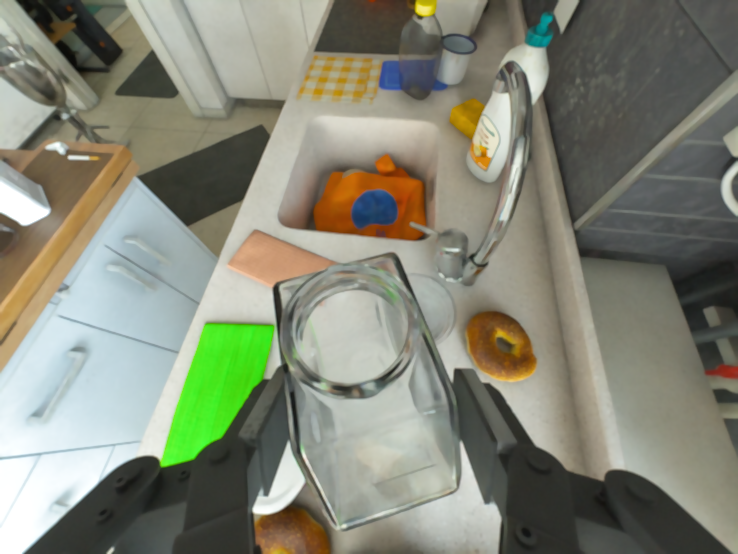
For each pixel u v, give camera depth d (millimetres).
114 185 753
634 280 504
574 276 429
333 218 735
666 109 326
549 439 378
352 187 705
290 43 1726
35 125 2033
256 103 2206
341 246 527
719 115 285
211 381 423
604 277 509
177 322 1082
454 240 429
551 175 523
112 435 864
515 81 327
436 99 713
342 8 951
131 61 2561
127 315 869
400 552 333
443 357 430
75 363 701
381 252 518
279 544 320
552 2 639
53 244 636
